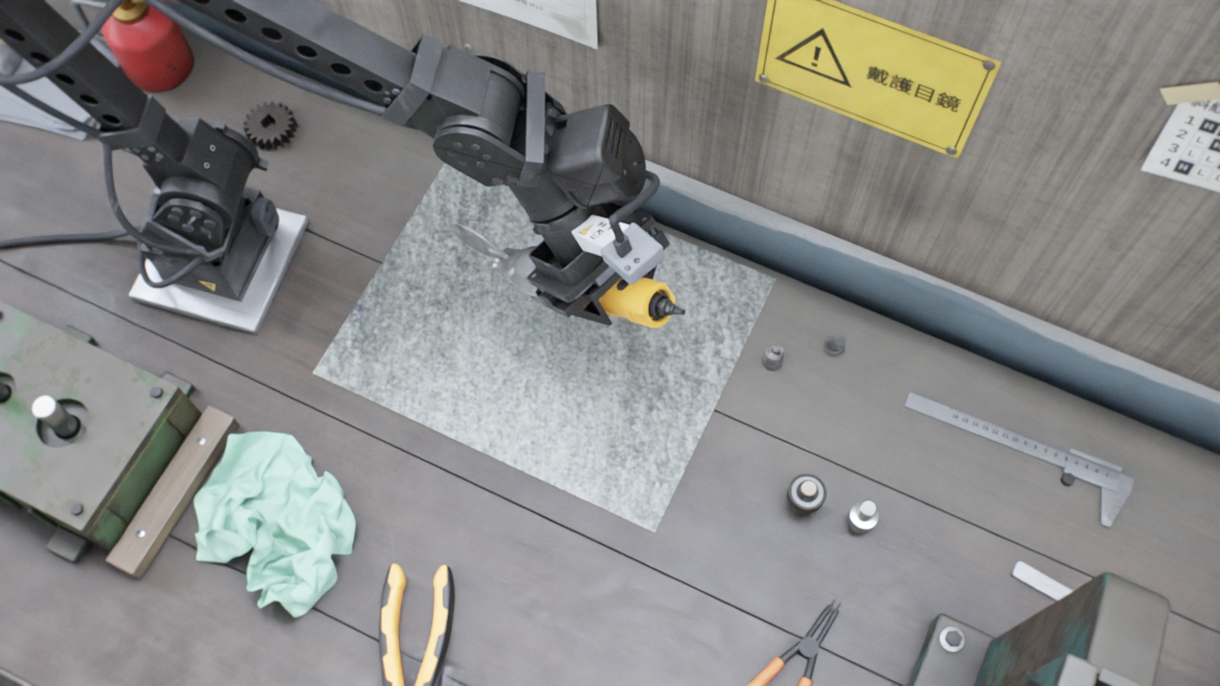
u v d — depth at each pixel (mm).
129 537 1132
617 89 1078
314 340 1238
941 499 1165
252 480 1160
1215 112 789
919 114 923
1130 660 767
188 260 1187
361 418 1202
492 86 939
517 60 1111
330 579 1122
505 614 1122
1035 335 1173
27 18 921
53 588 1134
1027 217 971
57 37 947
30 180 1318
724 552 1145
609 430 1194
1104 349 1140
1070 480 1165
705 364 1223
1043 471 1176
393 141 1336
